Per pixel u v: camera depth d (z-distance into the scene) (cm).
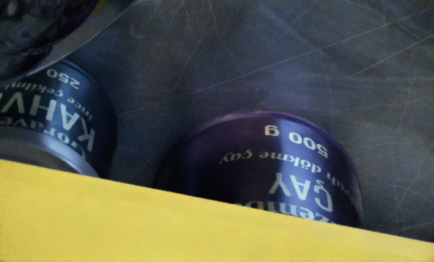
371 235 14.3
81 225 13.0
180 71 73.9
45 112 67.6
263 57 73.6
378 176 77.3
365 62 73.9
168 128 75.6
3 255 12.3
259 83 74.4
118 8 57.6
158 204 13.7
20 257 12.3
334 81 74.4
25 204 13.1
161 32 72.8
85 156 67.1
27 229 12.8
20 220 12.9
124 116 75.2
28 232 12.7
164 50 73.3
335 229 14.2
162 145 76.1
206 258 13.0
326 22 72.7
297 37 73.1
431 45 73.5
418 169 77.1
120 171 76.8
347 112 75.3
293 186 68.1
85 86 72.6
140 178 77.1
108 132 72.4
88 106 71.2
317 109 75.2
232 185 68.0
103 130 71.5
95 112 71.5
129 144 76.0
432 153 76.6
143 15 72.3
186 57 73.5
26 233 12.7
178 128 75.6
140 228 13.2
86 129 69.1
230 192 67.4
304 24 72.7
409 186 77.6
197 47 73.3
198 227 13.5
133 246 12.9
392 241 14.3
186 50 73.3
